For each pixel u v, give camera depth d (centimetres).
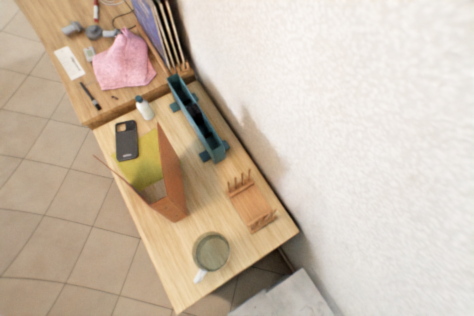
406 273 50.6
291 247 131.8
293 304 109.4
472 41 23.7
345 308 100.4
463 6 23.2
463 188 31.0
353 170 48.9
